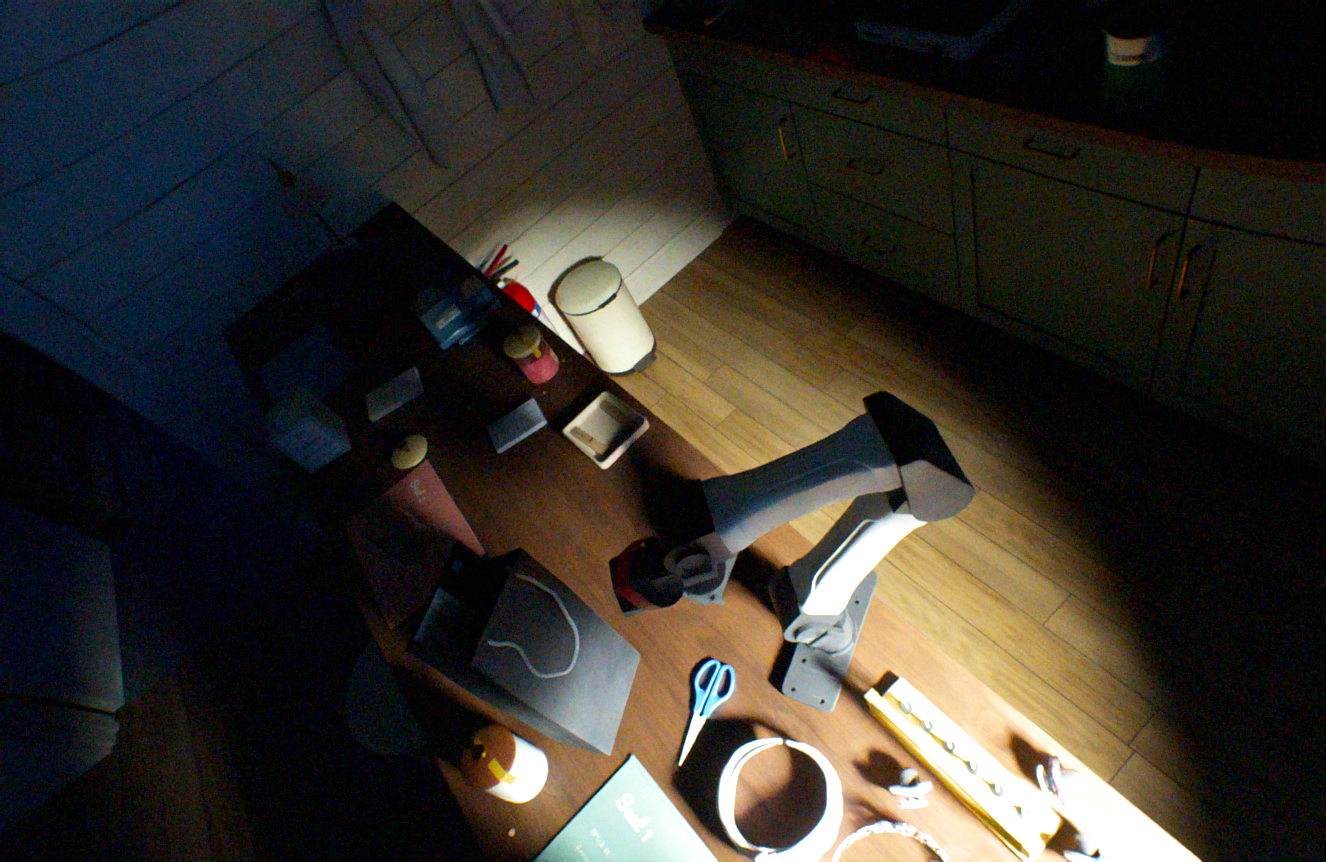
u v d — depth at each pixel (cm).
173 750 248.2
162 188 189.6
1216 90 138.7
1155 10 137.6
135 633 288.9
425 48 210.4
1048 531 191.5
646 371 277.7
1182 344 172.3
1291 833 146.1
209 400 221.0
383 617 130.1
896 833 85.0
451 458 148.4
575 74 240.6
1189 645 166.0
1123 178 154.0
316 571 274.9
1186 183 144.5
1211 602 169.6
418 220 232.7
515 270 261.5
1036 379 218.9
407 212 217.7
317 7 190.8
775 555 111.0
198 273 203.3
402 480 149.1
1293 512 175.3
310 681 245.5
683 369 271.6
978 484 205.7
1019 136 167.0
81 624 279.1
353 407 169.8
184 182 191.9
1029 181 173.8
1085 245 175.2
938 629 186.6
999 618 183.1
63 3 168.0
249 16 183.8
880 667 96.4
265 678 252.9
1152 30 140.0
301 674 248.5
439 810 203.6
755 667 102.1
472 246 247.6
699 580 75.1
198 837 225.4
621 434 135.7
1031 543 191.2
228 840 221.1
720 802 89.3
